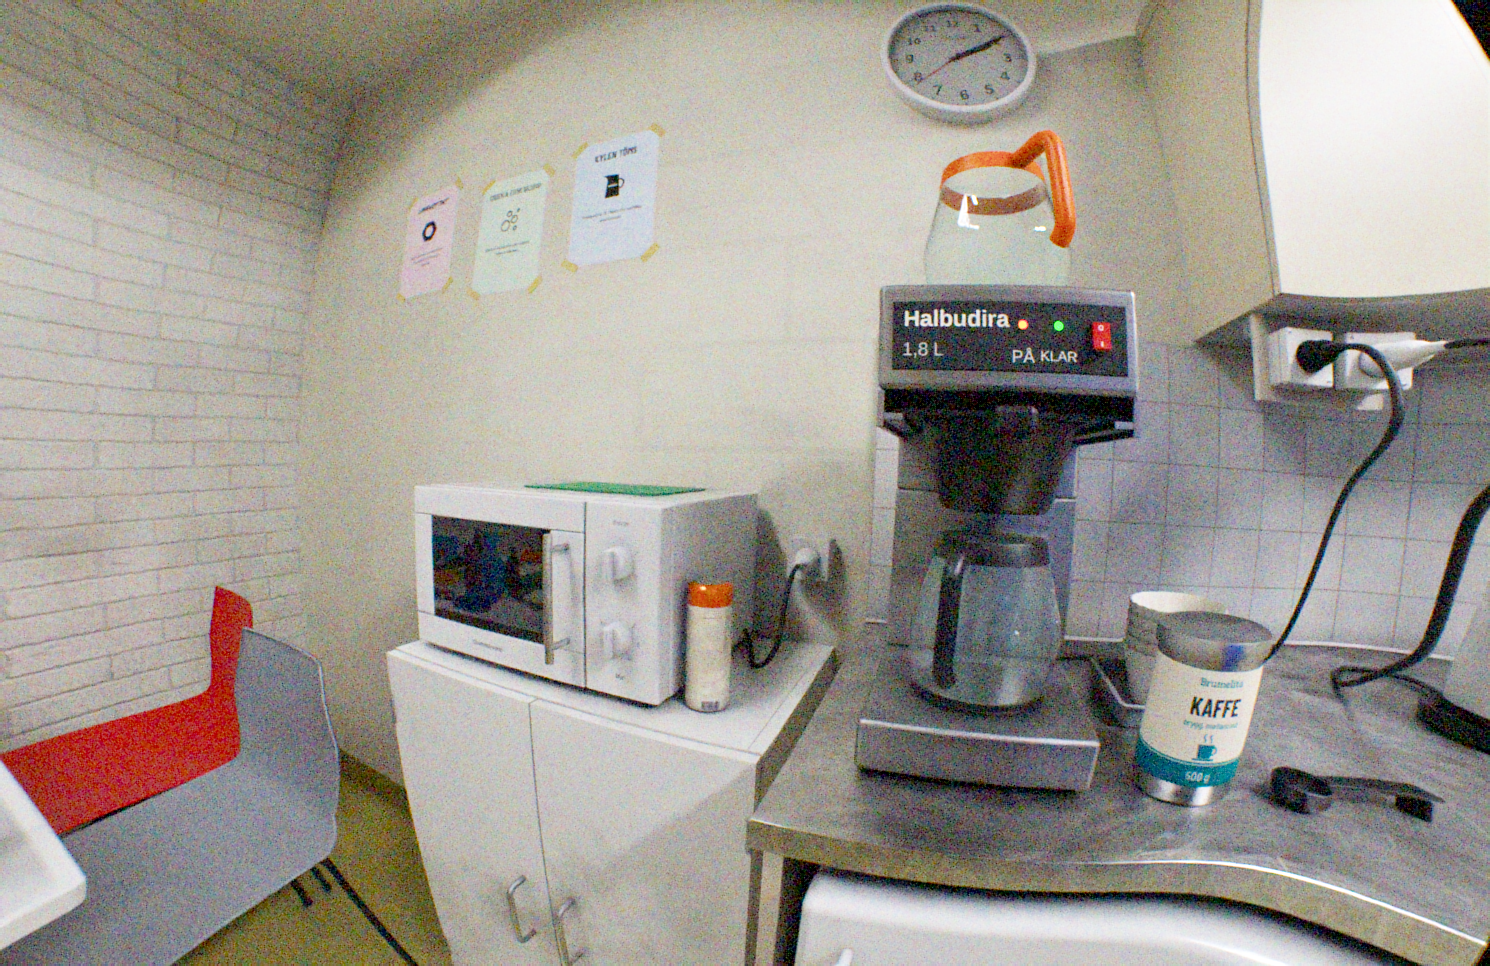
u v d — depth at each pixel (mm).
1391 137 397
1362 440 619
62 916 560
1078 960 296
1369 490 617
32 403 883
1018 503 457
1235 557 723
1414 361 394
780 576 1016
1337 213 414
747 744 612
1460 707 407
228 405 1322
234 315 1298
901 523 651
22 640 889
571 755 665
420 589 822
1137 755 407
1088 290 384
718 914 601
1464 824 300
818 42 946
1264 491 699
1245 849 277
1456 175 384
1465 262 383
